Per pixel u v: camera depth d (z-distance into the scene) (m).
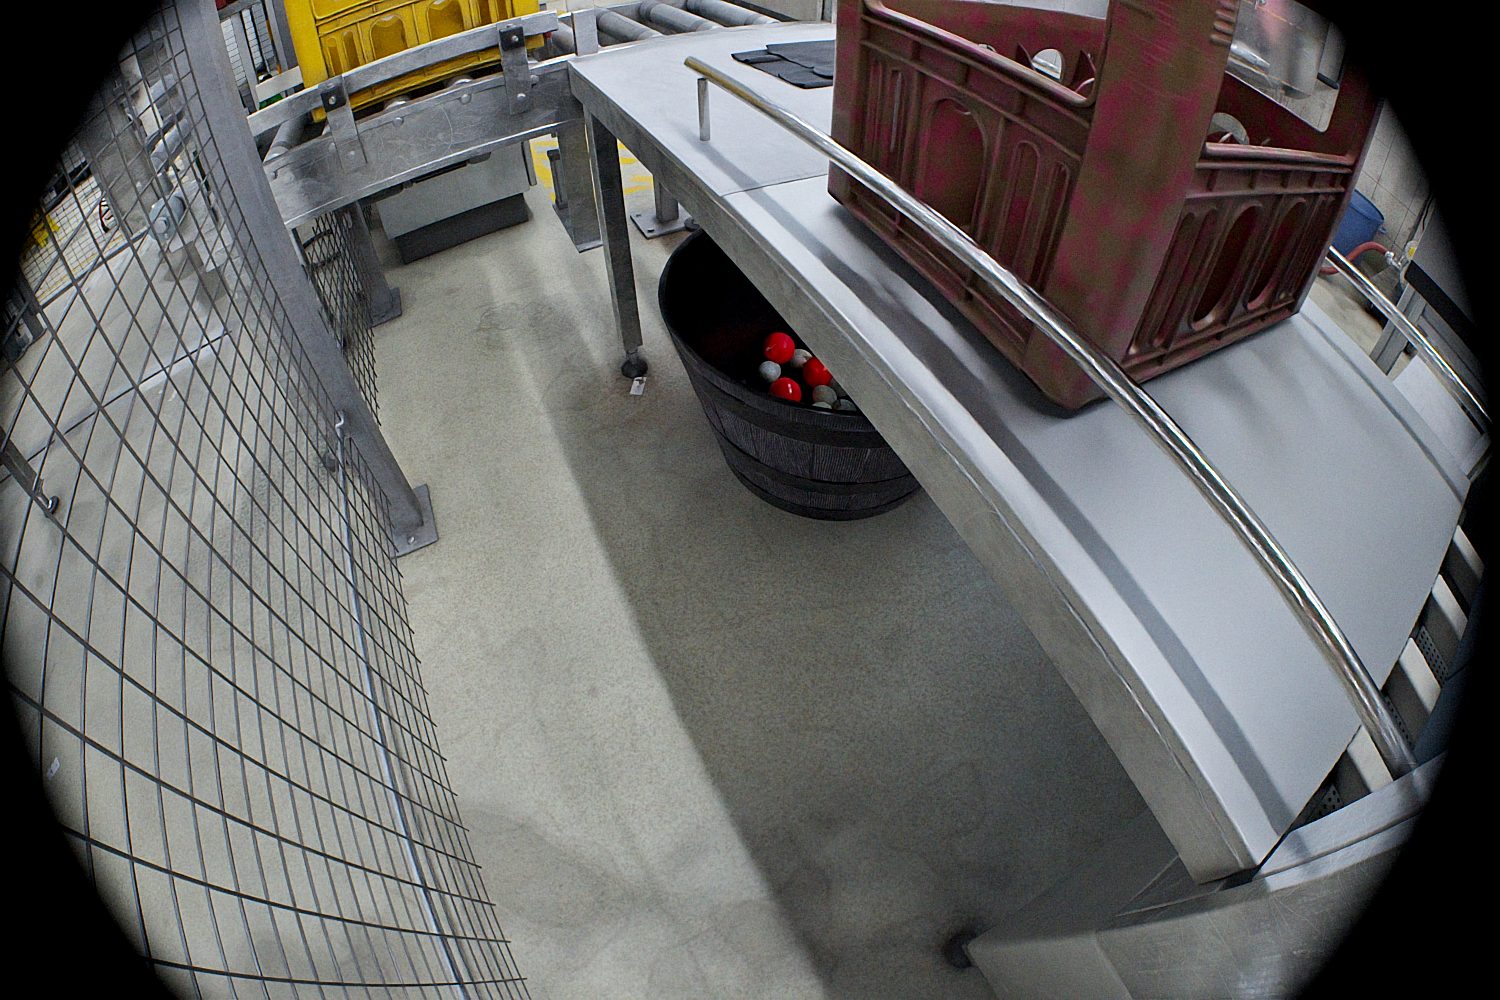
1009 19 0.452
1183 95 0.213
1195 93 0.212
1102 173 0.271
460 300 1.542
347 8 0.683
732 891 0.770
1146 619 0.301
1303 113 1.917
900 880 0.770
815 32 0.944
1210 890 0.237
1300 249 0.381
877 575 1.062
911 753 0.882
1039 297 0.328
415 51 0.780
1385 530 0.324
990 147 0.350
